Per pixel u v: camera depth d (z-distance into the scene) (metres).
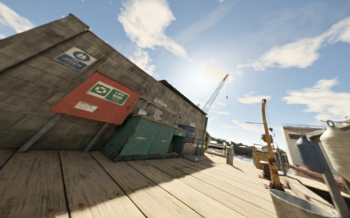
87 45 1.570
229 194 1.012
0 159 0.800
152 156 1.713
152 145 1.678
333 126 0.605
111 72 1.815
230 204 0.838
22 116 1.071
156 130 1.776
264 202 0.995
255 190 1.266
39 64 1.189
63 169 0.842
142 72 2.356
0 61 0.973
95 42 1.658
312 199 1.017
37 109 1.151
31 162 0.850
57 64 1.303
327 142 0.572
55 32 1.275
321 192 3.381
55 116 1.252
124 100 1.640
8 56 1.010
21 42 1.074
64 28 1.343
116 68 1.891
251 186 1.384
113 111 1.495
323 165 0.808
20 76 1.083
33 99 1.137
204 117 5.227
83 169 0.911
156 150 1.736
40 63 1.196
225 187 1.165
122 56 2.004
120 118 1.566
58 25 1.301
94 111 1.313
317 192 3.418
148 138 1.626
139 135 1.502
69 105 1.136
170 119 3.022
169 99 3.066
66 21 1.364
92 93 1.312
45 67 1.223
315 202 0.957
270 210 0.870
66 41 1.387
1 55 0.979
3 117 0.989
